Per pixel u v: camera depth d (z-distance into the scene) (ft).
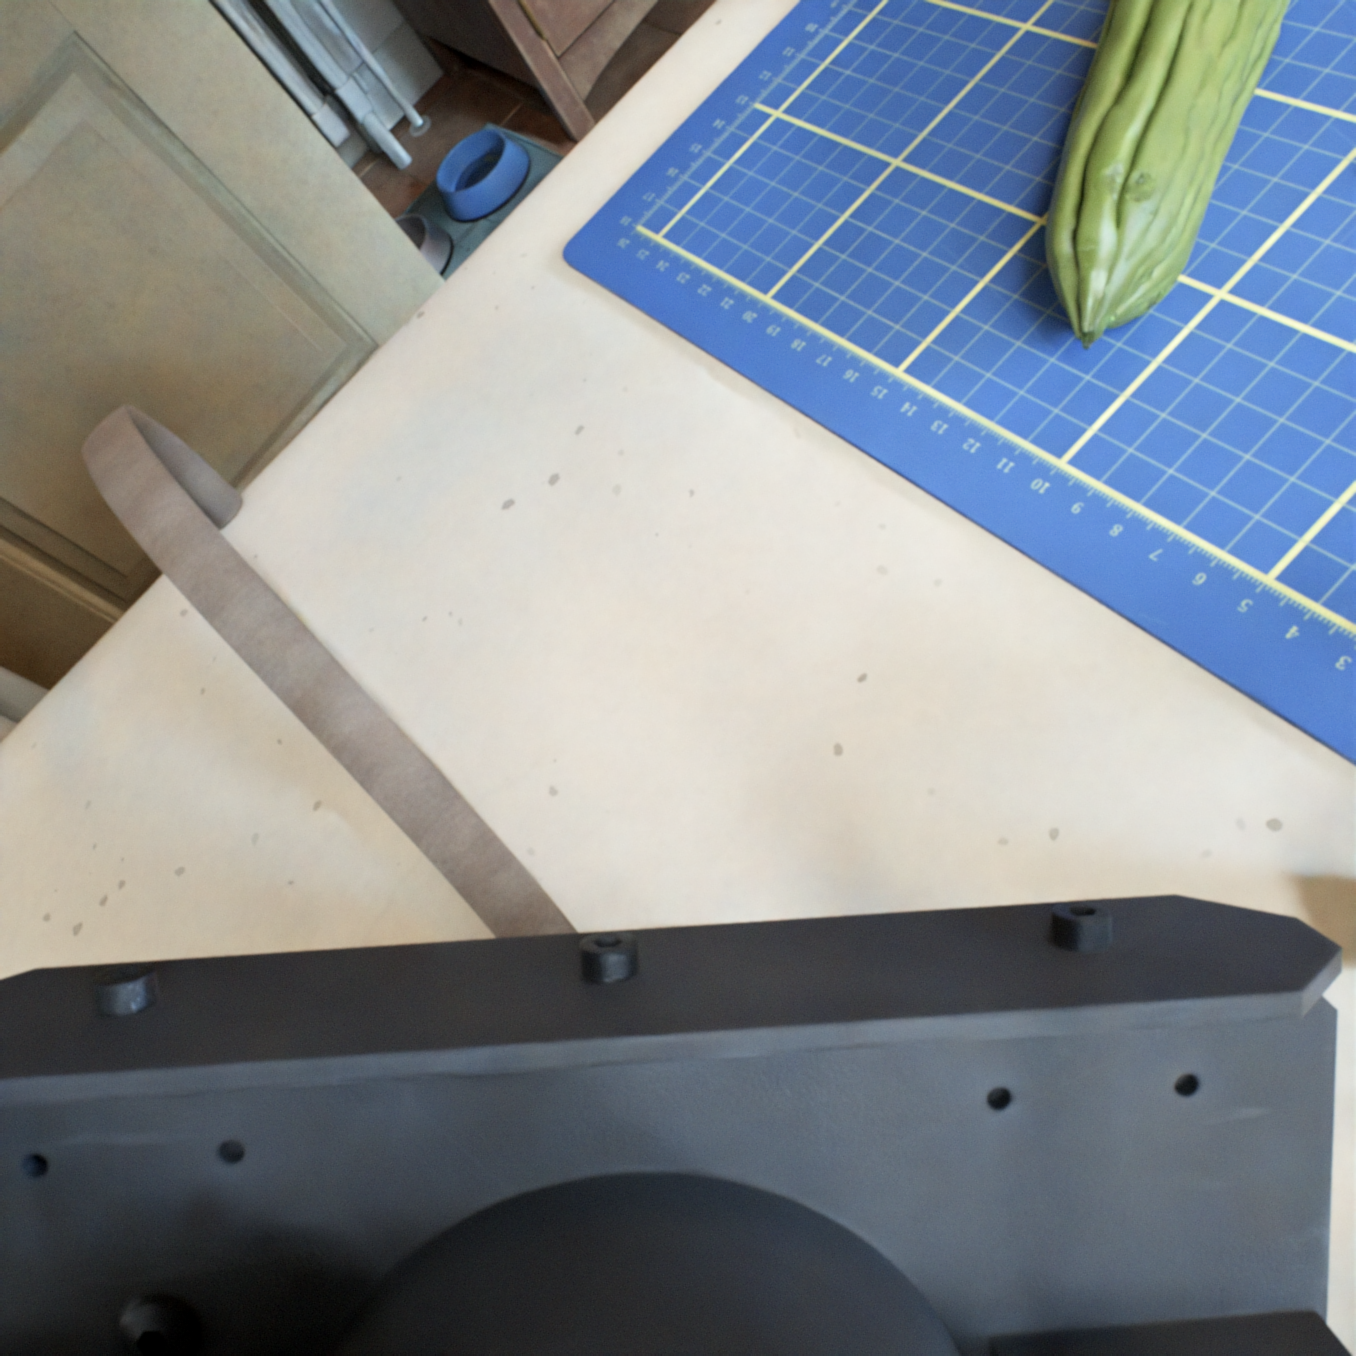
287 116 4.575
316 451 1.236
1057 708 0.767
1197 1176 0.316
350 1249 0.310
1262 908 0.665
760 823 0.824
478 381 1.171
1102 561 0.788
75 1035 0.290
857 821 0.793
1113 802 0.726
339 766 1.023
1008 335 0.903
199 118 4.376
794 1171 0.311
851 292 0.993
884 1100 0.309
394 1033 0.281
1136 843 0.709
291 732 1.068
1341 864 0.657
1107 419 0.834
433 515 1.113
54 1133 0.302
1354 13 0.894
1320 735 0.682
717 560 0.942
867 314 0.975
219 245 4.653
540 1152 0.308
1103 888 0.706
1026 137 0.984
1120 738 0.741
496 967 0.317
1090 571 0.789
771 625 0.892
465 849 0.885
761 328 1.020
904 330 0.950
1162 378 0.829
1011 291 0.920
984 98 1.025
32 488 4.596
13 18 3.876
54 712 1.236
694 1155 0.310
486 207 6.517
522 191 6.519
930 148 1.027
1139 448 0.813
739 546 0.939
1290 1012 0.278
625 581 0.974
